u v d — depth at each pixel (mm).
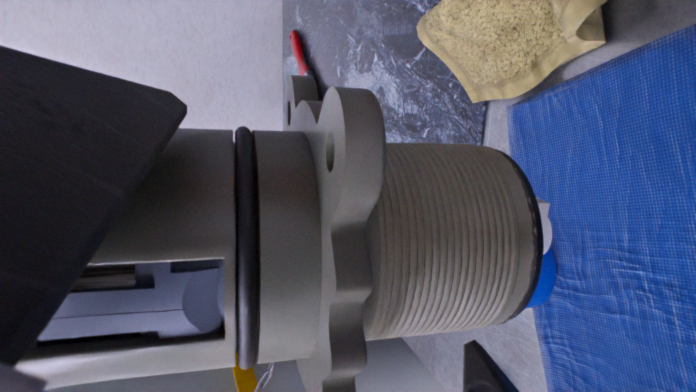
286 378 723
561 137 233
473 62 260
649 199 193
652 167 191
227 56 740
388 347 805
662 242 189
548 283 239
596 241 218
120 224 61
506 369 287
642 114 192
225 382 697
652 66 187
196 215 64
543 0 218
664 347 192
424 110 349
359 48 453
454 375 343
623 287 207
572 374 237
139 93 58
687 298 182
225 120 769
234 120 775
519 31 227
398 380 778
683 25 177
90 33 655
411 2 356
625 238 204
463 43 252
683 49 176
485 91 271
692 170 177
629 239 203
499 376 93
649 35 189
